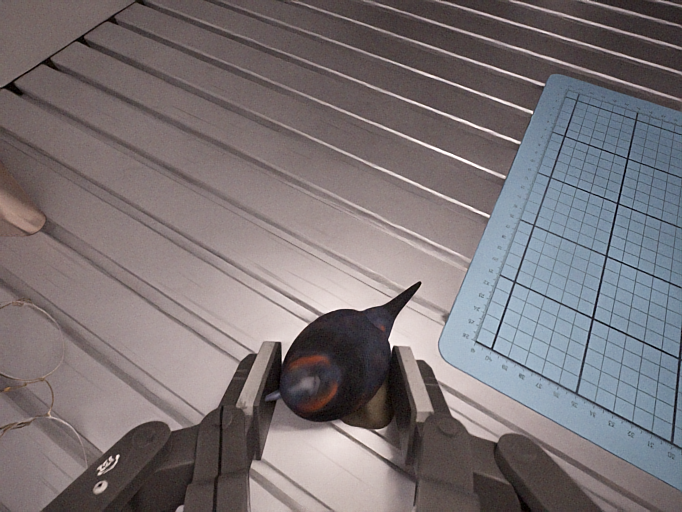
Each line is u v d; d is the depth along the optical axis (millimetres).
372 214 236
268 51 326
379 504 160
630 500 170
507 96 289
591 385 181
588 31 331
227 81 299
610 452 168
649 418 174
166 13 360
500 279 209
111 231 229
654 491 162
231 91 293
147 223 246
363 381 119
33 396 193
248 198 241
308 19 342
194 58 314
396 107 283
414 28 334
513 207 233
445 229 229
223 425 84
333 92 292
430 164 255
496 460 82
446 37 328
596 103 280
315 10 354
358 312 144
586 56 313
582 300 202
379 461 168
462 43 323
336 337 125
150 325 199
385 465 167
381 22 339
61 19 310
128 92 293
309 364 106
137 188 245
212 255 234
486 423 186
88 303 206
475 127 274
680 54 314
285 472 166
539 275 210
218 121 276
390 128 272
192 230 229
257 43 326
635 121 271
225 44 323
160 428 84
